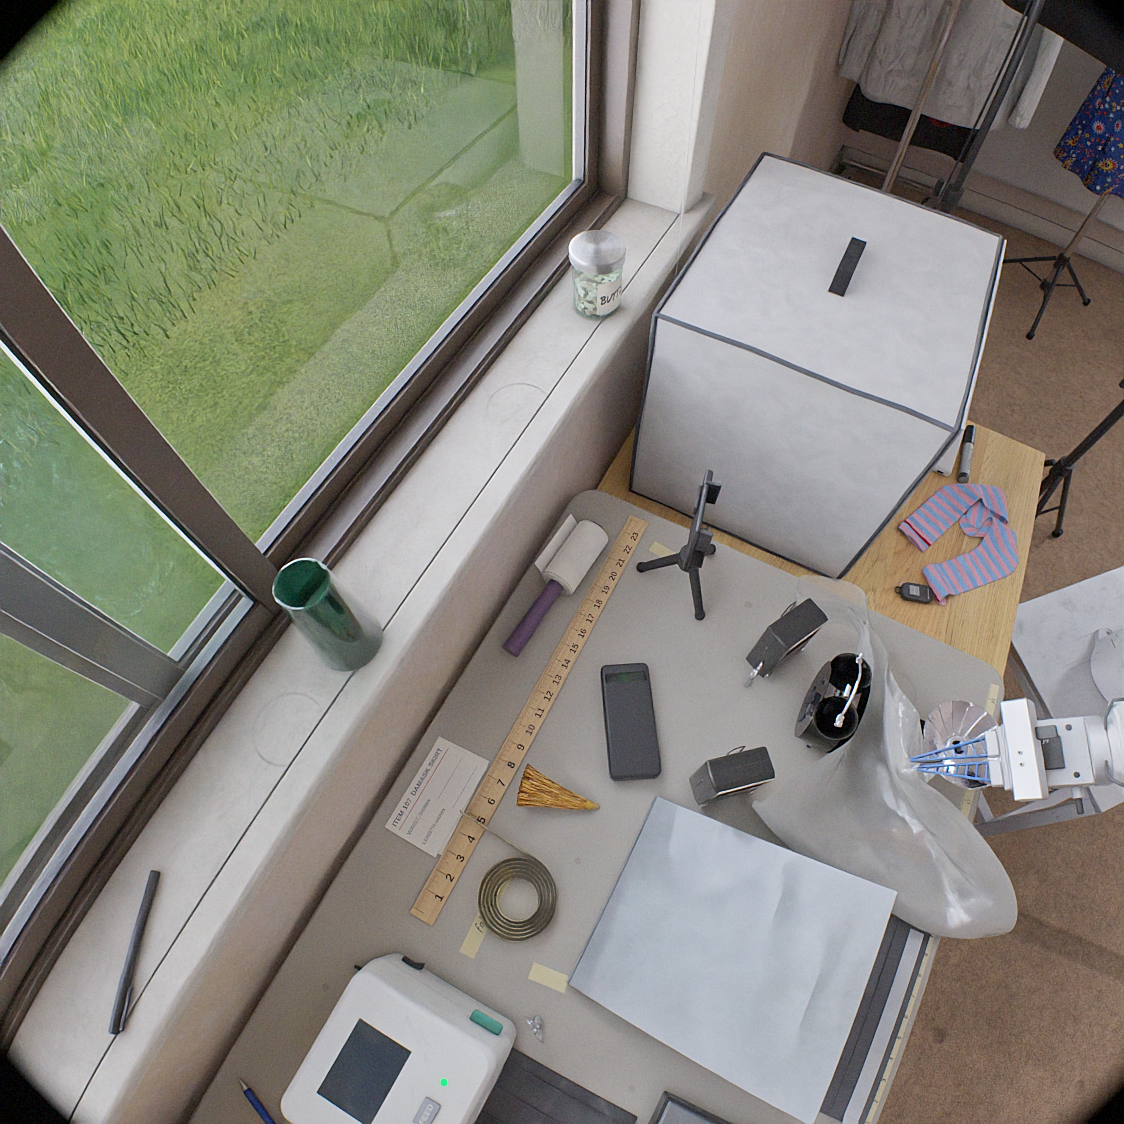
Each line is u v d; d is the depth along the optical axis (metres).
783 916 0.678
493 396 0.792
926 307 0.821
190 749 0.583
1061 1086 1.206
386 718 0.764
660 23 0.747
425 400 0.773
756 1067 0.599
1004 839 1.473
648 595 0.958
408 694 0.796
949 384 0.759
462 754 0.849
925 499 1.158
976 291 0.840
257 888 0.601
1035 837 1.473
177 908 0.529
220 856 0.551
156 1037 0.482
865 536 0.953
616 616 0.942
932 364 0.774
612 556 0.983
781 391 0.809
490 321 0.834
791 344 0.784
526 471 0.744
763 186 0.937
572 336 0.840
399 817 0.812
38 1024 0.473
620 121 0.855
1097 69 1.844
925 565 1.096
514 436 0.764
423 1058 0.572
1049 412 2.087
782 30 1.037
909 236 0.890
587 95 0.812
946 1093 1.224
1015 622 1.143
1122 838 1.462
